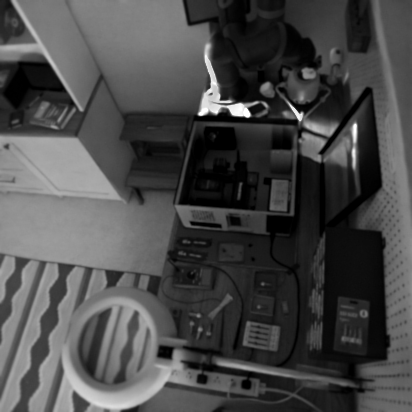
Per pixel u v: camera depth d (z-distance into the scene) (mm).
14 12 1351
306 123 1489
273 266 1210
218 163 1398
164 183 2120
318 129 1466
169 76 1833
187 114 2094
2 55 1805
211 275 1191
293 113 1524
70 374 442
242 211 1118
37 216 2430
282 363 1052
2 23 1370
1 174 2227
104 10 1510
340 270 826
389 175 828
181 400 1764
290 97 1506
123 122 2200
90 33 1637
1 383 1900
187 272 1207
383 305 774
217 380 1029
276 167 1320
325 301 797
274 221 1150
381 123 929
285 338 1094
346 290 802
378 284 798
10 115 1781
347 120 1196
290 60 964
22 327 2047
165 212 2312
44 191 2368
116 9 1499
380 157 921
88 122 1787
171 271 1249
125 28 1587
